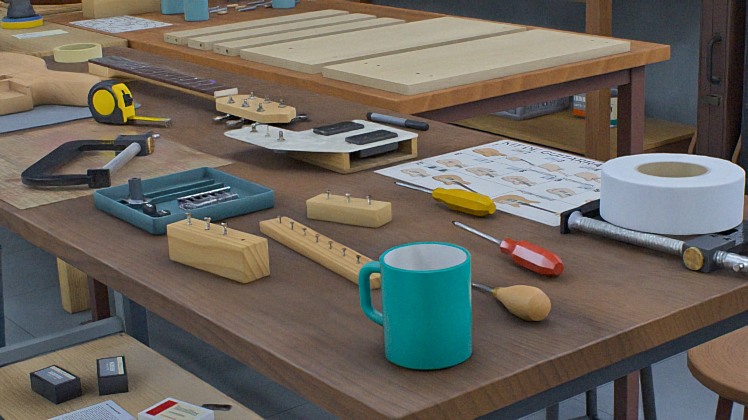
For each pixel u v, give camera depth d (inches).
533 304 46.78
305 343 46.48
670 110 190.06
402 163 70.22
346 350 45.70
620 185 54.82
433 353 43.31
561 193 63.28
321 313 49.25
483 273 52.77
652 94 192.22
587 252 54.72
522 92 94.79
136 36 117.94
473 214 60.29
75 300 144.04
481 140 74.42
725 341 74.55
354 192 65.14
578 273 52.28
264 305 50.34
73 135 79.99
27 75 90.50
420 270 45.56
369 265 45.14
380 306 49.69
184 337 135.98
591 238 56.49
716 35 159.52
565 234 57.18
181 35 112.72
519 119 191.03
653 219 54.08
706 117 163.52
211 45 109.02
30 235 63.01
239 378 125.25
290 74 96.69
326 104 85.81
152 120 81.42
